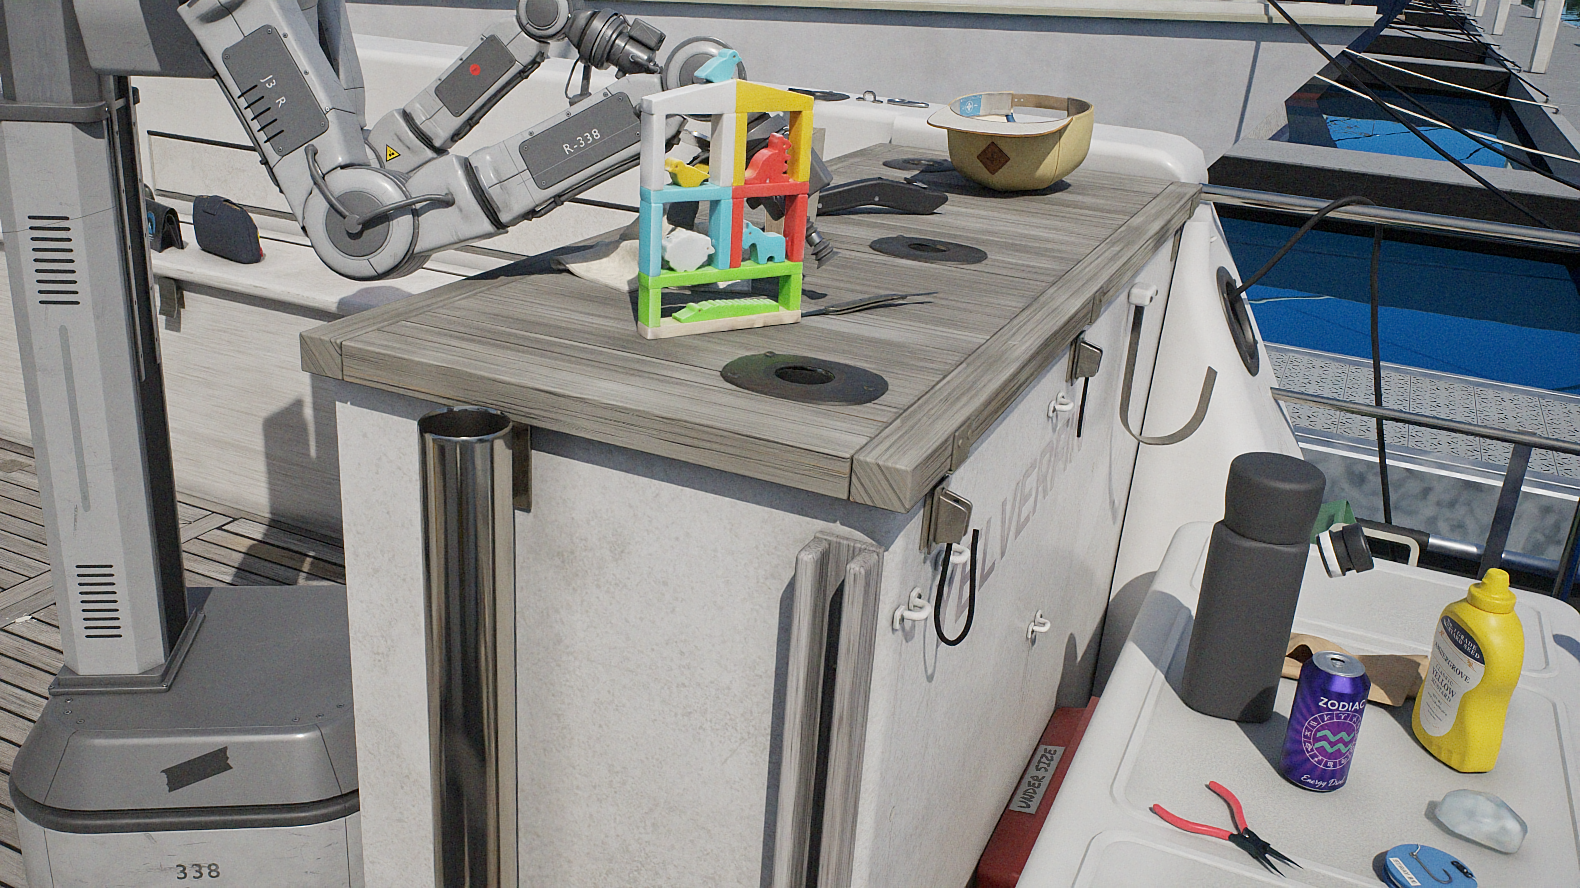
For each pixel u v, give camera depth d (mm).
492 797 991
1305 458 3347
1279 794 1214
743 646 947
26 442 2824
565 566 994
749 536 917
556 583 1003
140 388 1463
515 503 990
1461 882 1083
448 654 941
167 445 1563
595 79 2333
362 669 1121
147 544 1501
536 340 1026
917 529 925
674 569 952
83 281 1368
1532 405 3739
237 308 2443
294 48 1107
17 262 1357
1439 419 1967
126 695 1525
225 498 2611
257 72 1110
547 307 1112
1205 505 1903
